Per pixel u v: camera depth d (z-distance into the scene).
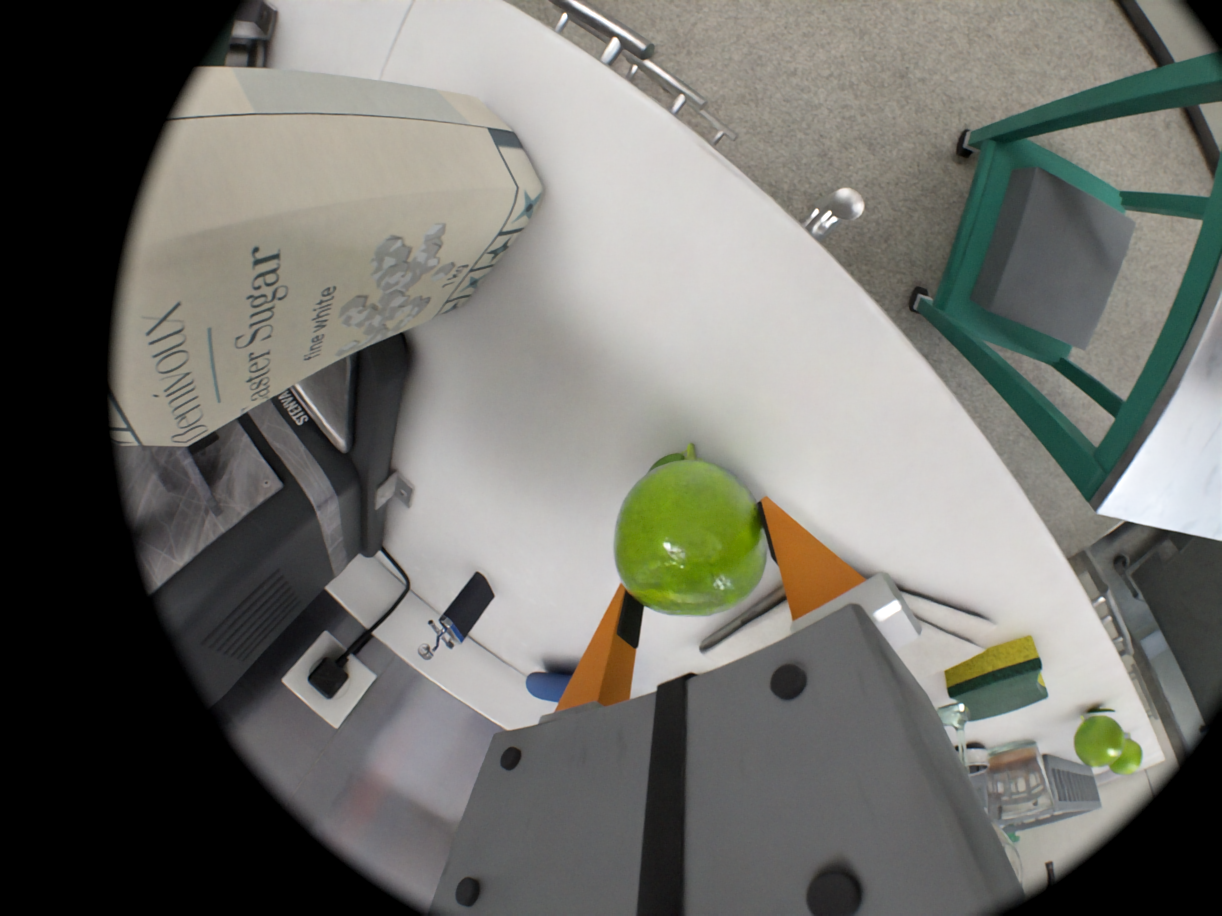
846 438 0.154
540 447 0.195
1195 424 0.192
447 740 0.294
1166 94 0.179
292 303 0.060
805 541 0.105
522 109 0.122
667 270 0.140
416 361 0.192
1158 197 0.432
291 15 0.104
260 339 0.057
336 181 0.056
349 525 0.241
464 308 0.168
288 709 0.190
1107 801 0.436
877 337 0.134
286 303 0.058
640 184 0.128
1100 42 0.512
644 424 0.172
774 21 0.728
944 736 0.051
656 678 0.304
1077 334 0.606
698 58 0.806
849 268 0.969
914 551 0.173
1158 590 0.864
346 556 0.266
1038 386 0.966
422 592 0.374
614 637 0.115
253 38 0.100
